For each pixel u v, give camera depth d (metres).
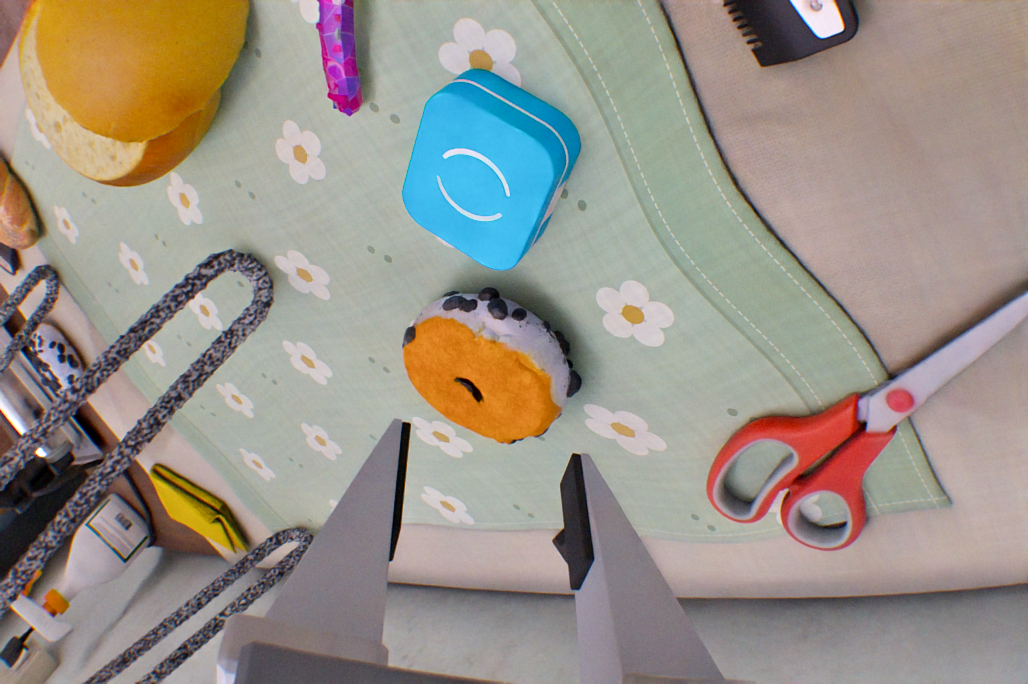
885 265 0.285
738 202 0.298
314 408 0.553
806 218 0.291
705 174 0.298
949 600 0.381
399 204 0.389
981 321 0.266
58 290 0.657
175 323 0.584
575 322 0.380
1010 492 0.313
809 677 0.399
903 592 0.391
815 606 0.438
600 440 0.424
